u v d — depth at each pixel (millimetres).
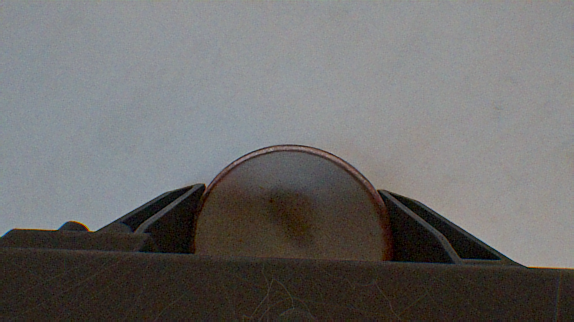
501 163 133
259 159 90
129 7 143
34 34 147
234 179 94
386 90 136
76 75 146
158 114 143
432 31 134
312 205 126
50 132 147
